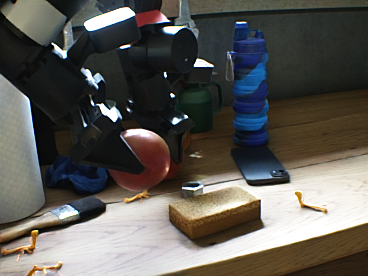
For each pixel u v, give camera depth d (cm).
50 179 82.9
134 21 45.2
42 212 72.0
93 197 73.4
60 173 80.7
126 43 45.7
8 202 68.4
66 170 81.6
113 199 75.0
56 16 42.7
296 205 68.9
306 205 67.9
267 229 63.1
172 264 57.0
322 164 82.5
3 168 66.6
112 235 64.4
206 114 102.0
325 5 121.8
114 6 65.3
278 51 122.1
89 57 108.8
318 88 129.2
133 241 62.6
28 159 69.5
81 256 59.8
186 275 56.1
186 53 65.4
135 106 74.1
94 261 58.6
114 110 45.5
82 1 43.5
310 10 121.0
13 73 44.0
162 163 52.1
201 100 100.6
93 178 81.7
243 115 91.3
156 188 77.8
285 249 59.3
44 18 42.1
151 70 67.5
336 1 122.4
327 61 127.3
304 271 66.8
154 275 55.1
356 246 63.1
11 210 68.9
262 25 118.5
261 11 117.2
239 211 64.0
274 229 63.0
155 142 52.2
